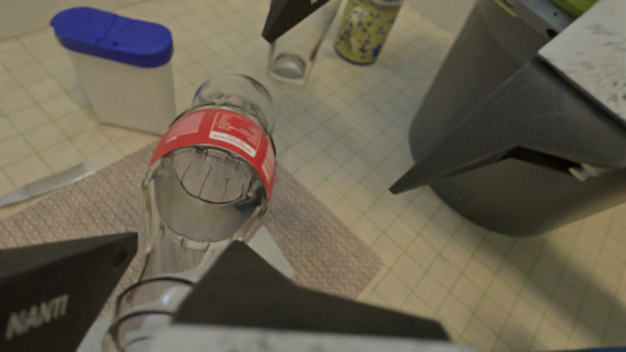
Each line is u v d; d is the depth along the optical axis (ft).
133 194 1.153
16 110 1.239
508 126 0.354
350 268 1.181
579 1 0.360
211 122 0.451
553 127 0.333
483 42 1.061
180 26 1.672
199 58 1.584
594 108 0.320
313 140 1.470
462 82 1.169
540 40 0.852
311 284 1.121
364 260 1.209
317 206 1.284
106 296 0.280
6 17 1.350
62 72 1.372
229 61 1.618
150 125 1.250
